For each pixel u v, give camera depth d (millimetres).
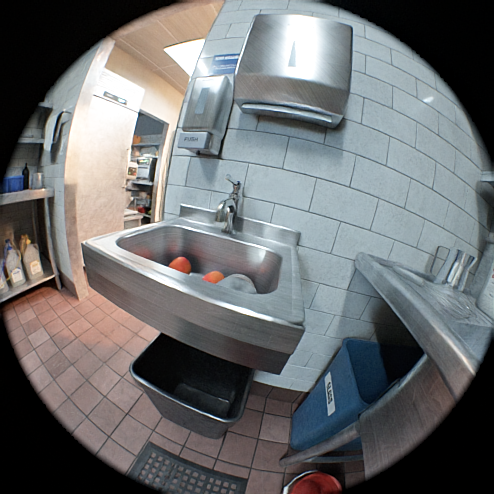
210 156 492
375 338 535
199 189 530
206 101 358
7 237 631
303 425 499
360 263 425
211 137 413
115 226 1516
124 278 217
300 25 207
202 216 535
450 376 80
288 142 437
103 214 1323
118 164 1307
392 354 499
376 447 141
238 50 359
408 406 143
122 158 1325
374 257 436
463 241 353
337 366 486
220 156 486
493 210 263
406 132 332
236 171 490
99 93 749
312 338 590
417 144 332
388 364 513
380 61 266
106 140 1062
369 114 350
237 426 583
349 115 369
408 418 127
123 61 1068
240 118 440
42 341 522
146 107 1884
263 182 483
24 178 640
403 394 169
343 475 306
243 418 631
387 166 385
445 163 313
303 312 199
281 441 523
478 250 332
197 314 200
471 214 317
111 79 763
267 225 499
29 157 669
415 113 298
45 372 388
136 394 590
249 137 453
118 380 615
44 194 676
